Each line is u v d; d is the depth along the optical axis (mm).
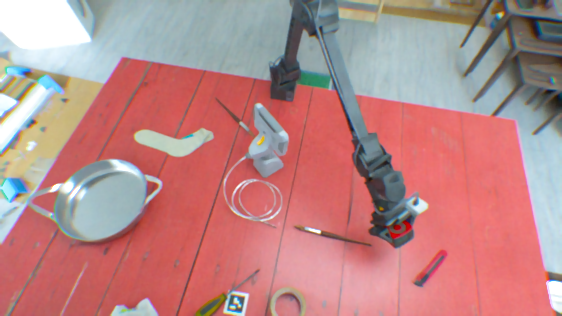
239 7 2803
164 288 959
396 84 2395
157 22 2680
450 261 1018
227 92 1344
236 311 932
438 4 2811
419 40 2643
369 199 1118
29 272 973
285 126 1264
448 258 1023
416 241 1048
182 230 1048
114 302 937
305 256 1015
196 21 2698
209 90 1348
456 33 2697
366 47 2587
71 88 2298
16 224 1045
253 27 2676
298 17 843
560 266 1756
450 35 2683
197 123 1262
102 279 968
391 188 790
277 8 2808
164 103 1308
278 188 1131
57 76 2352
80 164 1160
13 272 972
